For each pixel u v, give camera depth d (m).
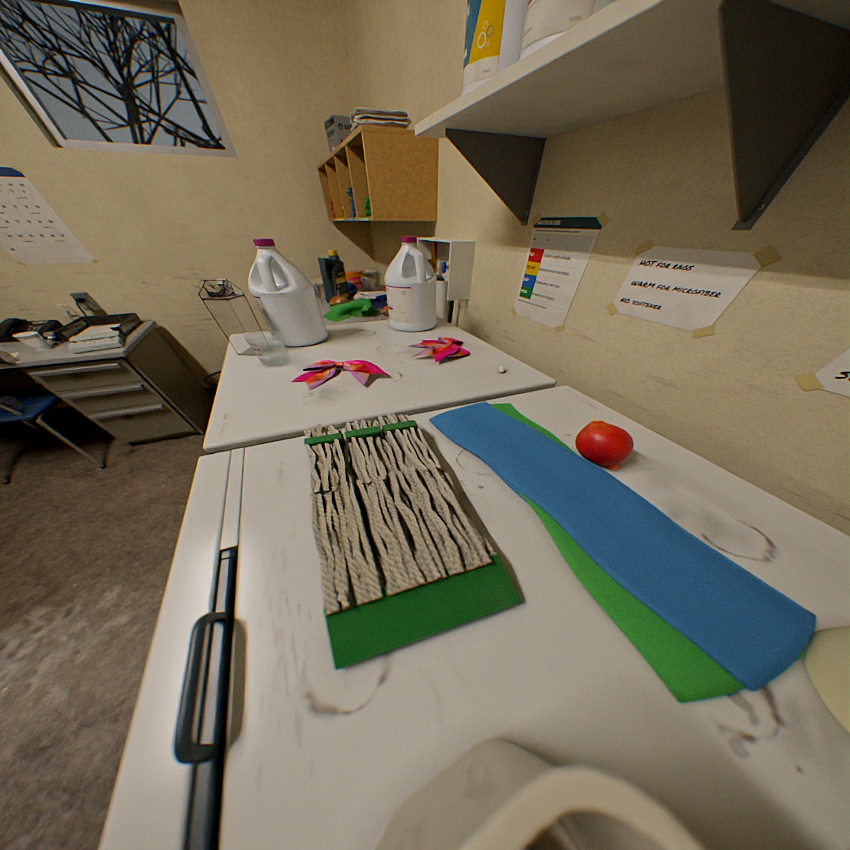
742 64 0.261
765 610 0.254
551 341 0.802
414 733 0.203
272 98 1.318
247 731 0.203
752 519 0.350
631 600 0.265
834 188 0.336
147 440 1.814
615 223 0.555
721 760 0.193
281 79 1.288
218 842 0.172
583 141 0.556
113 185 1.350
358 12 1.099
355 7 1.105
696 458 0.439
